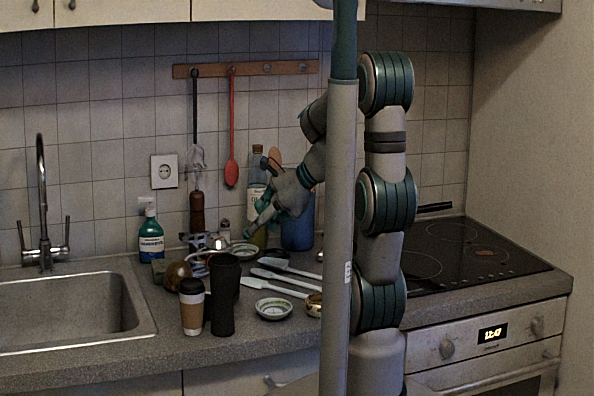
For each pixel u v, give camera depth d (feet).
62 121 6.489
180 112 6.914
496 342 6.460
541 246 7.182
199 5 5.694
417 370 6.157
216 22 6.847
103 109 6.617
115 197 6.851
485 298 6.288
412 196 4.320
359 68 4.313
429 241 7.525
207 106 7.004
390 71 4.211
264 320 5.798
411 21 7.648
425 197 8.220
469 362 6.380
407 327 6.013
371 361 4.568
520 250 7.318
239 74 7.031
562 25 6.593
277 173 5.841
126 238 6.984
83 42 6.401
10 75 6.201
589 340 6.525
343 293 4.001
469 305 6.231
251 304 6.070
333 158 3.831
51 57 6.316
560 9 6.458
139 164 6.872
